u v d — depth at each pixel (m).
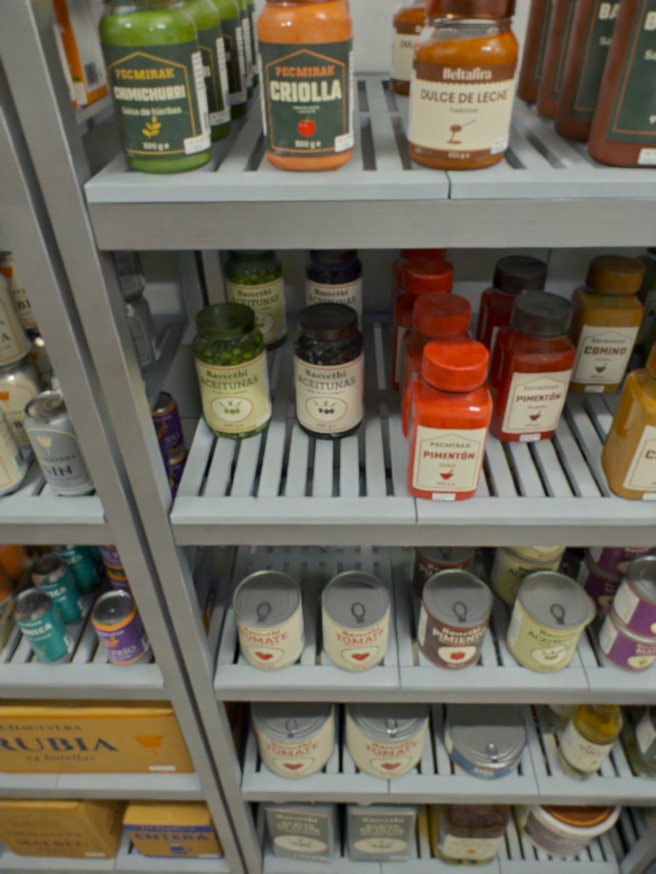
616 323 0.790
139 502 0.671
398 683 0.907
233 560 1.116
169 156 0.469
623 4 0.432
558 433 0.793
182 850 1.416
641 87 0.441
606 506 0.689
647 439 0.640
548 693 0.914
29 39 0.403
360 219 0.477
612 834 1.496
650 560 0.871
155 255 1.017
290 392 0.875
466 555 0.949
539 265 0.785
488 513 0.683
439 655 0.905
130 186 0.463
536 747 1.200
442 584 0.907
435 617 0.862
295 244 0.490
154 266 1.029
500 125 0.461
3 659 0.947
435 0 0.423
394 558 1.092
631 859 1.371
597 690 0.902
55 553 0.965
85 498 0.710
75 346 0.549
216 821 1.237
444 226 0.479
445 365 0.600
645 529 0.689
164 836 1.363
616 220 0.474
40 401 0.671
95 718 1.034
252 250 0.878
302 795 1.160
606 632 0.917
